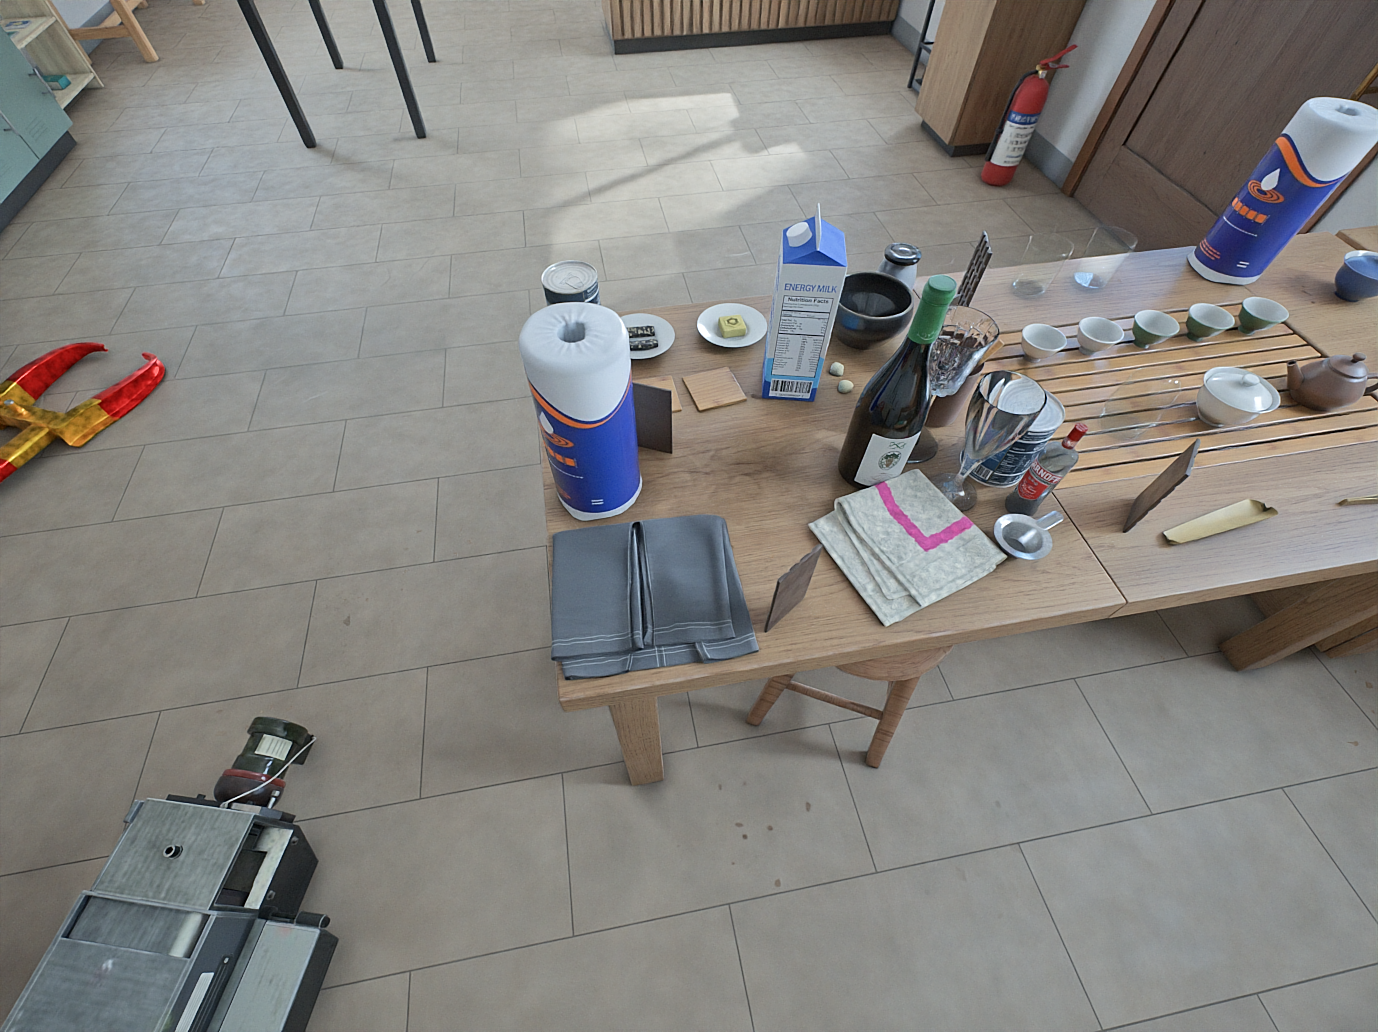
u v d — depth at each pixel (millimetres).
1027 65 2591
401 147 2978
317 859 1197
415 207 2648
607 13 3626
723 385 952
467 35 3871
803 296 789
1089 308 1069
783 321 824
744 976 1092
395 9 4173
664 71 3510
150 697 1395
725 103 3250
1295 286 1102
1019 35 2493
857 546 770
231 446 1842
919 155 2895
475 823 1239
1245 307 1028
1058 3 2424
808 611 731
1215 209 2082
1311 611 1239
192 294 2290
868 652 718
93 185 2779
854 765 1299
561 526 806
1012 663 1429
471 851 1210
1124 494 831
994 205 2626
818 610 732
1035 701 1376
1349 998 1068
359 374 2026
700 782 1281
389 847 1215
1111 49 2362
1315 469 854
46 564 1604
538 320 640
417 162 2887
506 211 2623
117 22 3661
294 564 1599
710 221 2566
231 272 2372
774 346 859
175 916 954
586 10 4136
